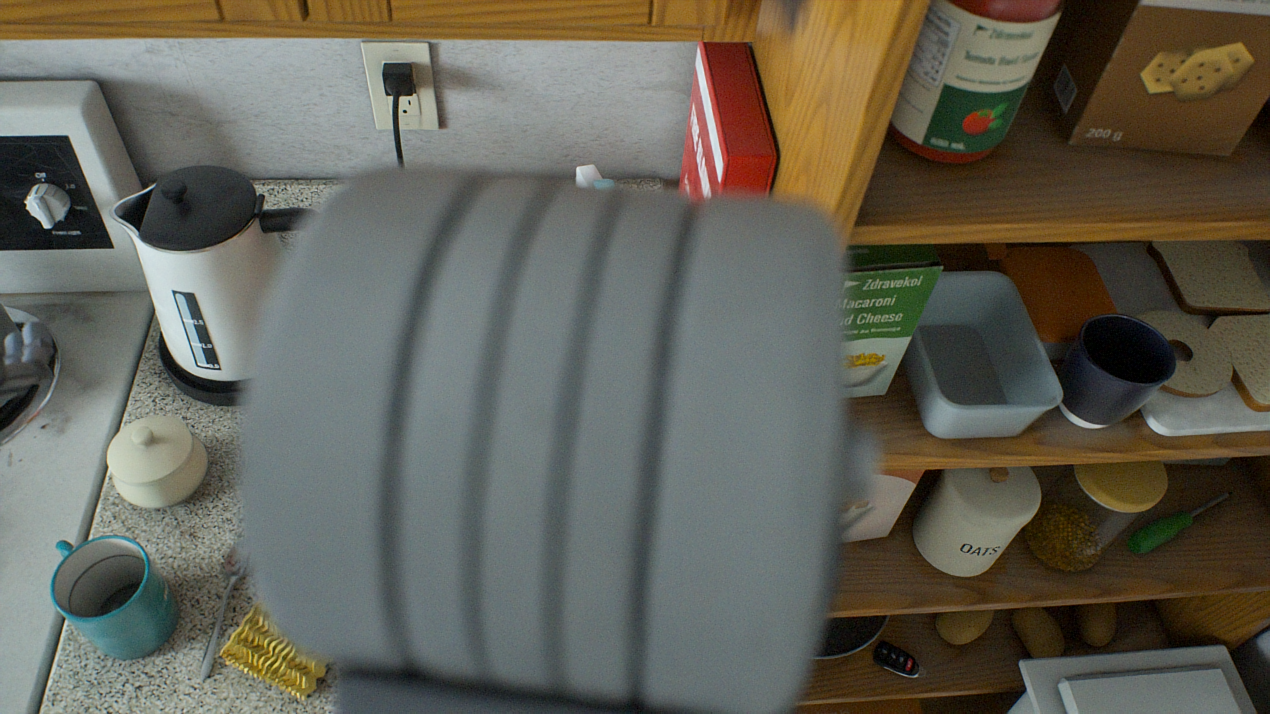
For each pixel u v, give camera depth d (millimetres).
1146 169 693
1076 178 681
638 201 166
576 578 143
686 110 1112
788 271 149
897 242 649
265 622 873
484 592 146
